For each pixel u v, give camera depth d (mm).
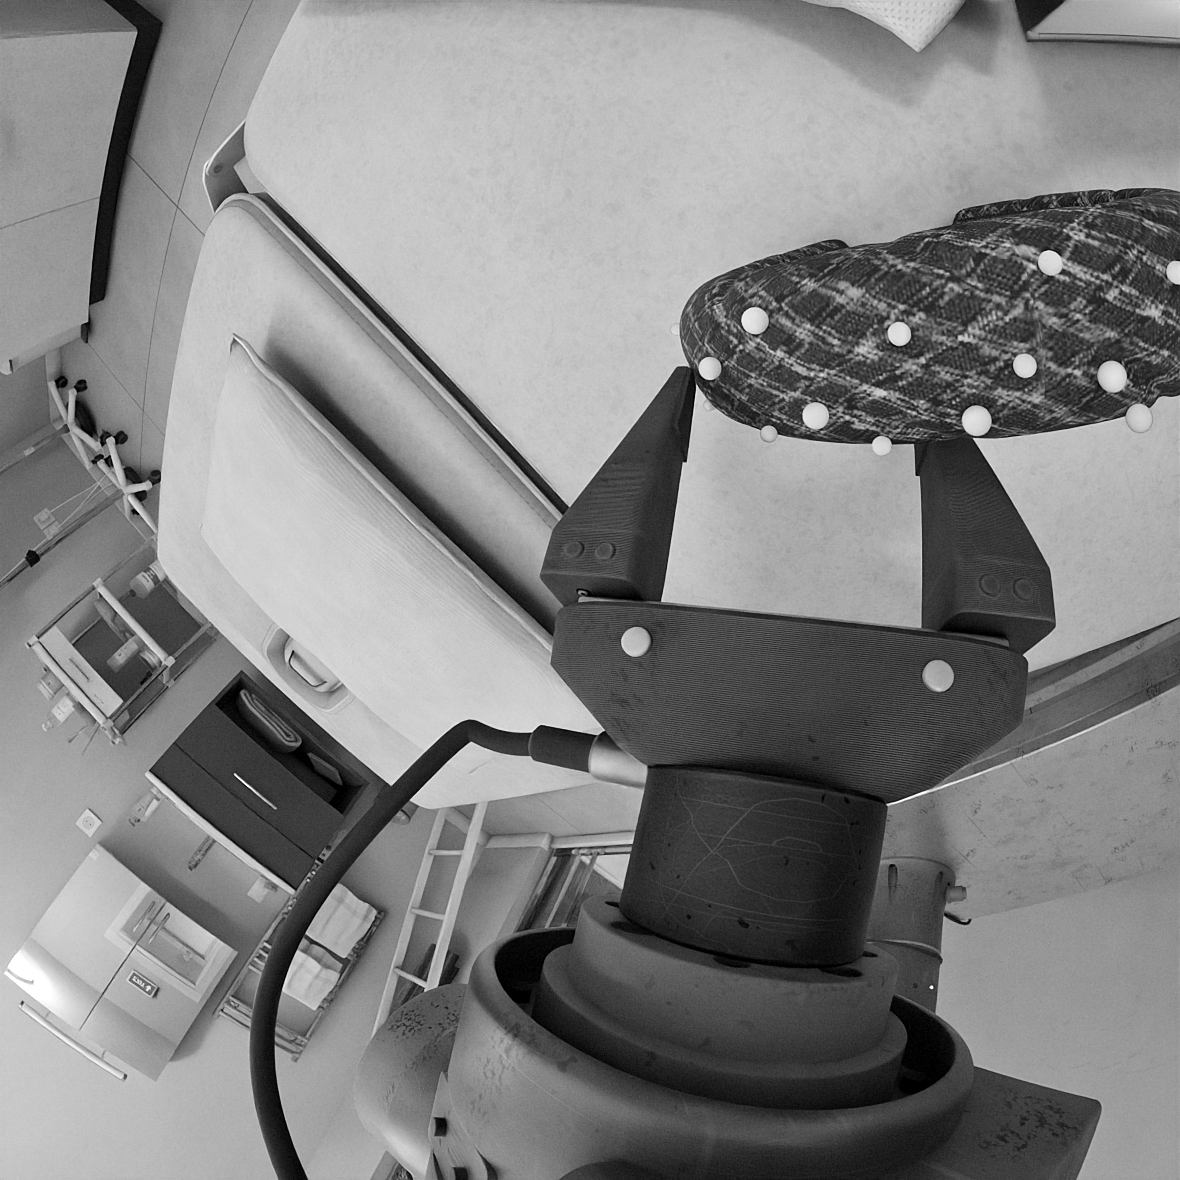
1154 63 71
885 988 67
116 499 1705
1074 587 252
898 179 167
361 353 348
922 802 553
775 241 209
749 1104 54
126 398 1496
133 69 583
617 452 130
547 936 115
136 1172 984
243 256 313
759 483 299
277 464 345
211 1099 1360
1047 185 137
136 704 1791
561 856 2378
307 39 184
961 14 101
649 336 265
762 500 306
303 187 262
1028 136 126
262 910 1866
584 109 191
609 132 197
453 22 168
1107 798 433
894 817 590
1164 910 583
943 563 98
